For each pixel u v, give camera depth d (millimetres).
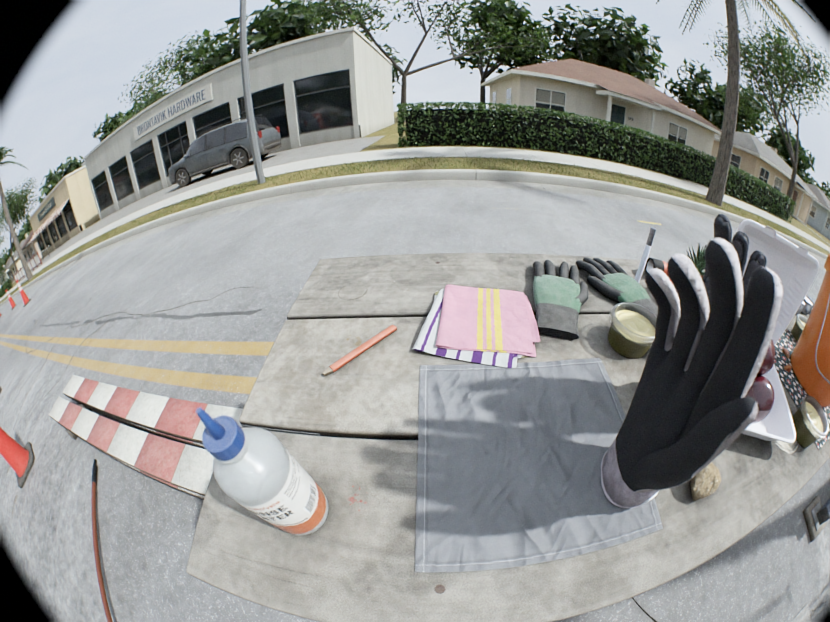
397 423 365
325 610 186
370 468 317
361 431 356
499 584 213
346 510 276
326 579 213
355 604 196
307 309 549
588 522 251
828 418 226
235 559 210
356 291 589
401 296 572
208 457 896
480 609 193
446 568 229
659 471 171
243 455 174
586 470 300
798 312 497
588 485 285
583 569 212
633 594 175
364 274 638
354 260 690
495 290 559
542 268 599
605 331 485
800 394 298
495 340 459
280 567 215
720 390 142
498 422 362
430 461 324
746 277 195
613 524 243
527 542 244
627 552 215
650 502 253
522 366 432
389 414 376
